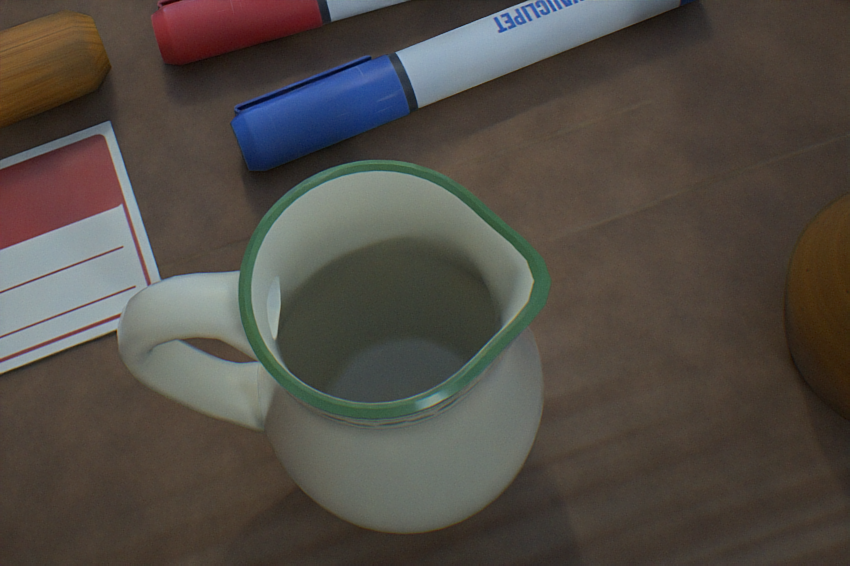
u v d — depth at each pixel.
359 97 0.459
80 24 0.477
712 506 0.407
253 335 0.343
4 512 0.430
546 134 0.464
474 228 0.355
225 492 0.425
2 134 0.489
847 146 0.450
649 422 0.419
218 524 0.421
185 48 0.480
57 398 0.444
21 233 0.469
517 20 0.464
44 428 0.440
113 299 0.455
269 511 0.421
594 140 0.461
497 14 0.468
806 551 0.399
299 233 0.365
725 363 0.424
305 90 0.463
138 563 0.419
